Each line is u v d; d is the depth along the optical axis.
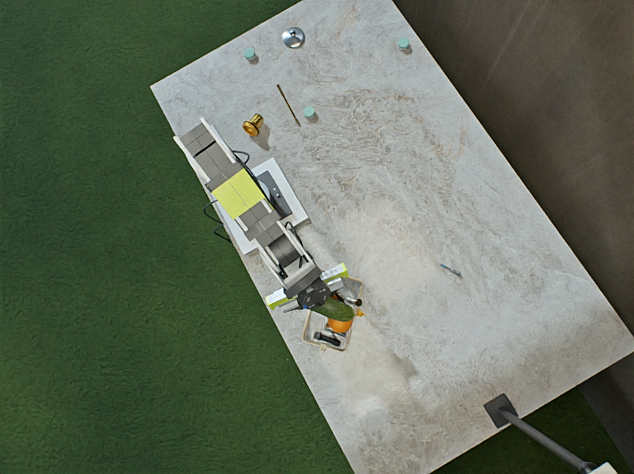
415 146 1.179
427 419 1.044
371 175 1.174
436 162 1.165
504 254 1.103
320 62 1.252
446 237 1.124
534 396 1.034
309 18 1.283
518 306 1.076
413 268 1.116
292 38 1.265
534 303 1.074
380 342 1.088
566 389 1.030
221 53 1.286
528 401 1.033
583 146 0.946
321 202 1.171
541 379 1.039
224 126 1.239
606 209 0.983
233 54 1.282
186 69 1.286
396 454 1.035
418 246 1.126
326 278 0.914
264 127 1.228
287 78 1.251
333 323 1.048
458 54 1.235
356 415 1.060
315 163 1.194
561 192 1.113
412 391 1.059
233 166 0.734
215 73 1.275
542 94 0.984
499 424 1.018
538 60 0.938
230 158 0.733
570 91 0.896
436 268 1.111
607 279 1.123
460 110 1.187
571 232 1.166
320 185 1.181
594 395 1.581
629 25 0.697
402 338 1.085
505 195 1.132
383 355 1.081
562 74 0.893
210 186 0.732
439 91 1.203
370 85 1.225
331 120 1.214
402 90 1.213
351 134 1.201
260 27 1.291
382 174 1.172
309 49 1.263
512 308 1.076
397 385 1.065
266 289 1.139
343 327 1.047
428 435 1.037
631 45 0.712
